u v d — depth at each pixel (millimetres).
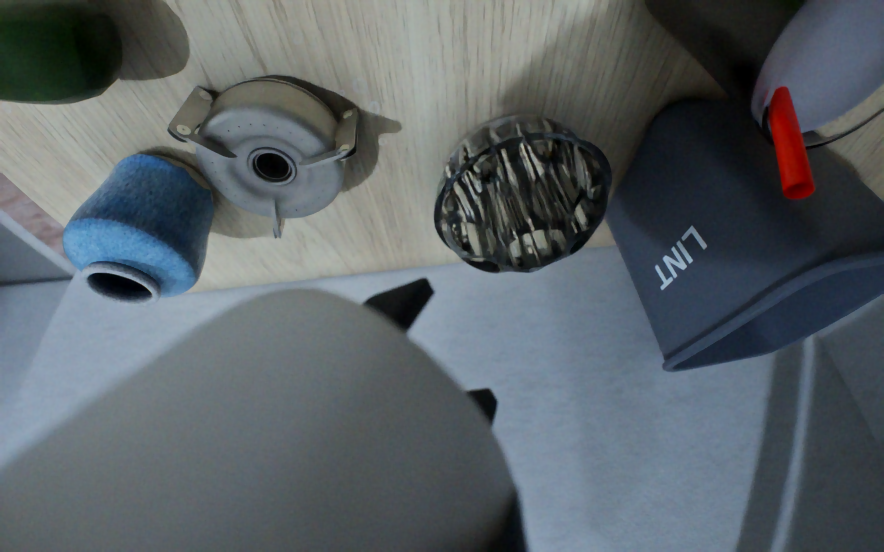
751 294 145
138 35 140
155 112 174
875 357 208
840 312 173
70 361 294
